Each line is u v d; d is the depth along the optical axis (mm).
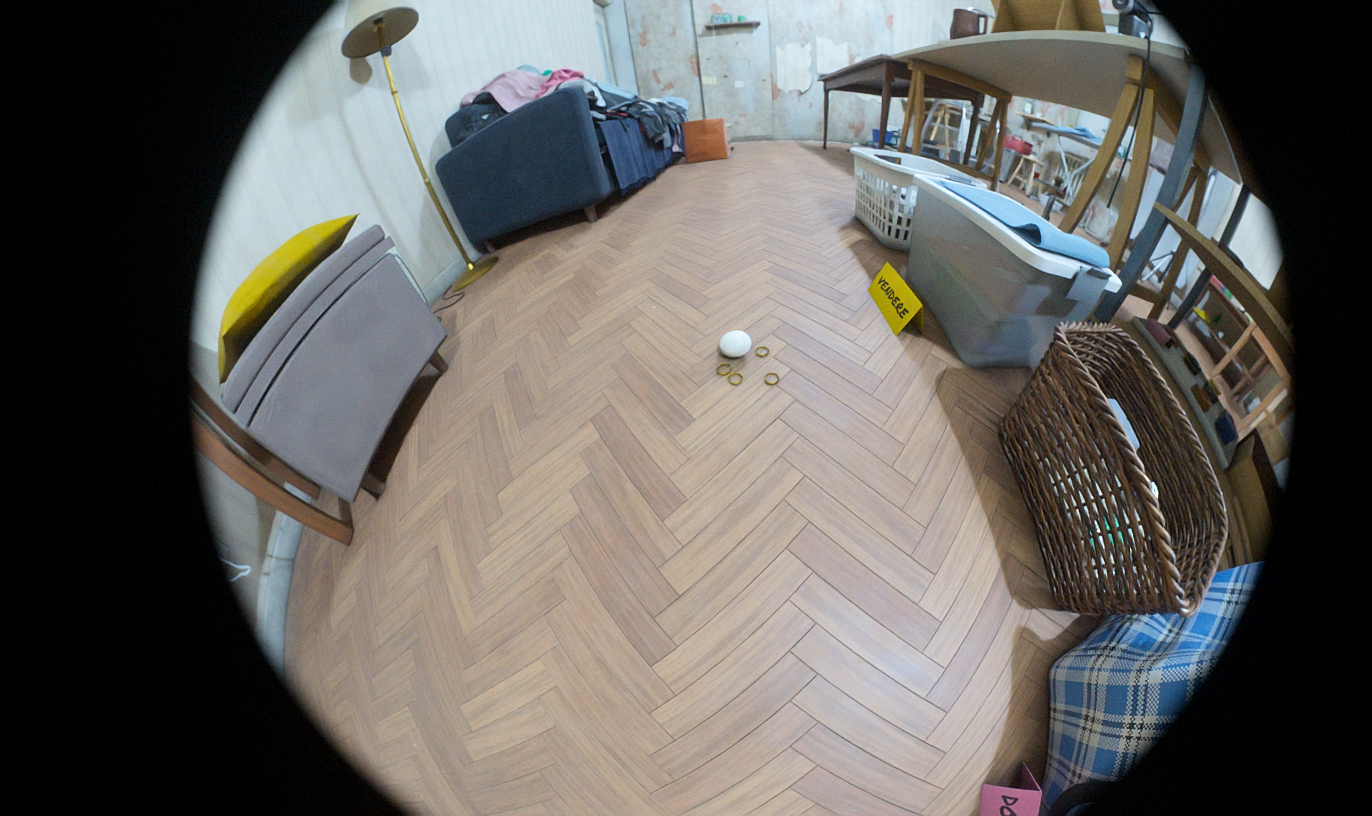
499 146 678
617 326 539
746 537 285
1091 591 109
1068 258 228
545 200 906
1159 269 701
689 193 1184
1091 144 836
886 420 365
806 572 255
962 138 1288
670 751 126
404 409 437
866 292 560
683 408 403
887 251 688
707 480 332
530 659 177
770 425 376
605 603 236
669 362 463
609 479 336
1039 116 1342
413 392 475
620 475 339
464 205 826
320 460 143
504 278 821
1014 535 232
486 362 513
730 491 321
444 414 420
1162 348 249
